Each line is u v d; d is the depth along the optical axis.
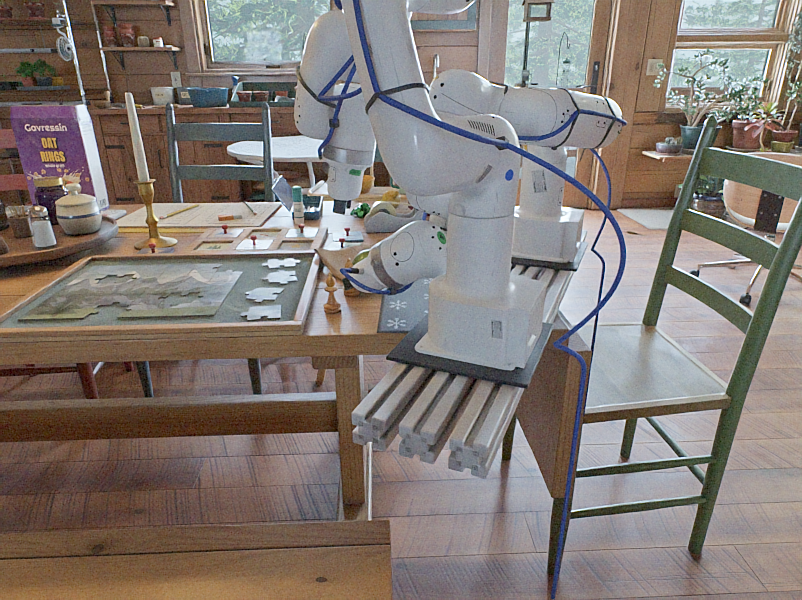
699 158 1.398
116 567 0.825
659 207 4.838
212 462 1.744
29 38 4.145
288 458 1.759
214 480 1.667
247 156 2.954
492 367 0.665
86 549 0.856
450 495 1.601
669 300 2.929
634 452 1.774
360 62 0.560
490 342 0.658
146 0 3.929
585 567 1.367
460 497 1.593
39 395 2.112
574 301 2.925
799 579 1.331
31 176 1.566
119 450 1.802
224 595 0.780
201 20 4.226
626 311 2.800
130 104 1.182
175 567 0.824
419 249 0.773
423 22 4.018
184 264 1.144
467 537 1.457
